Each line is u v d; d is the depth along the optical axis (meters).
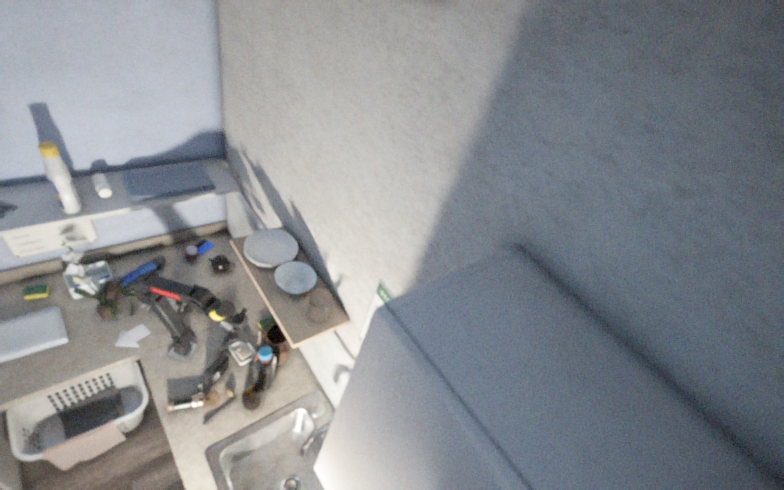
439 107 0.774
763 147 0.429
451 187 0.810
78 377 1.561
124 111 1.565
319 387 1.772
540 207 0.662
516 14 0.600
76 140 1.538
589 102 0.555
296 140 1.296
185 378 1.656
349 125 1.033
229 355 1.772
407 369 0.516
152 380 1.618
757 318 0.475
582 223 0.613
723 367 0.518
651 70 0.488
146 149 1.718
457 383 0.487
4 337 1.574
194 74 1.621
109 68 1.439
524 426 0.468
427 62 0.765
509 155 0.681
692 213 0.497
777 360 0.472
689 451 0.501
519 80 0.627
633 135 0.523
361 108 0.972
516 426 0.466
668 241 0.527
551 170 0.628
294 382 1.759
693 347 0.540
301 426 1.761
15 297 1.716
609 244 0.589
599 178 0.573
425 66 0.772
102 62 1.415
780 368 0.472
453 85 0.732
